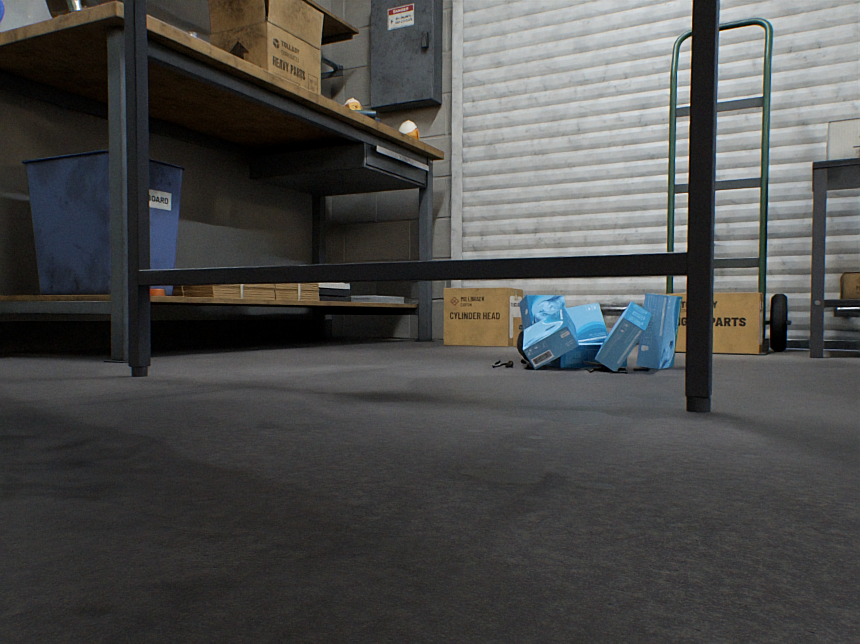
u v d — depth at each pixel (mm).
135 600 325
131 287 1450
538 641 285
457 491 522
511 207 3321
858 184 2466
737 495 518
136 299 1444
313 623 300
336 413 928
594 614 311
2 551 392
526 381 1384
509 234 3335
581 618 307
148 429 797
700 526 441
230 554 385
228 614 309
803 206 2769
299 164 3014
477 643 283
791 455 668
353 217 3808
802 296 2770
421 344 3054
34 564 372
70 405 1003
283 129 2849
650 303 1729
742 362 1986
